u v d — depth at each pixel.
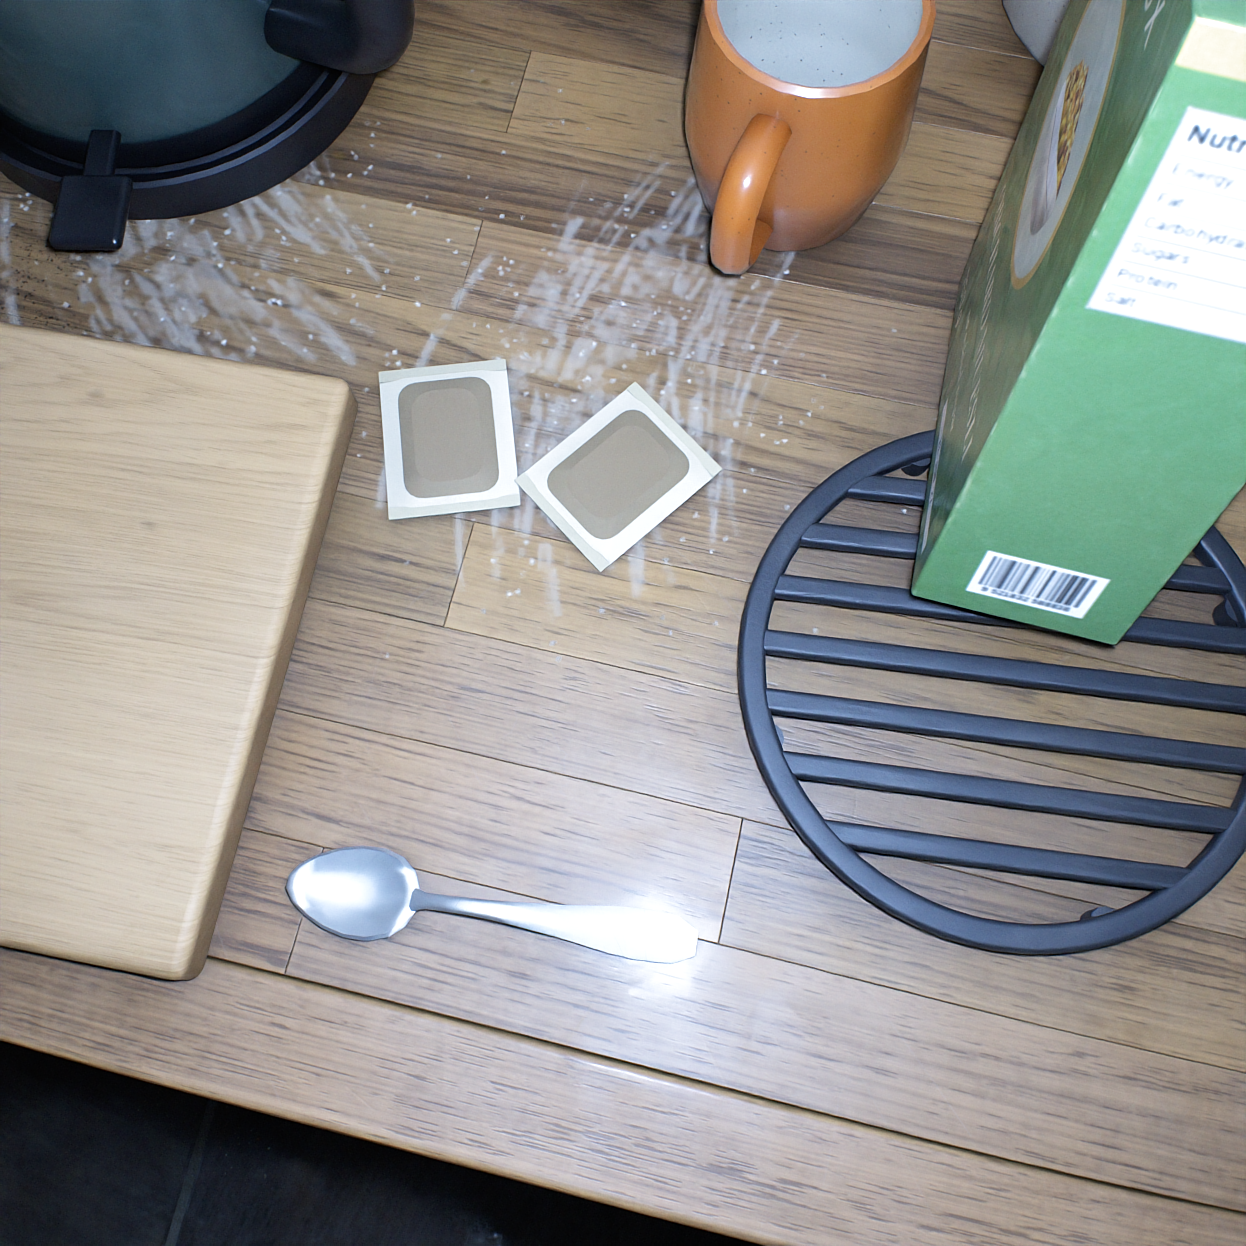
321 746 0.421
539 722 0.423
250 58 0.448
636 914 0.397
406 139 0.497
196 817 0.393
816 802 0.413
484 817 0.413
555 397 0.461
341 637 0.433
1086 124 0.303
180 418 0.436
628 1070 0.388
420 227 0.485
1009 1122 0.382
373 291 0.476
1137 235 0.266
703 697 0.424
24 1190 1.208
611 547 0.439
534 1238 1.189
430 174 0.492
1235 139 0.243
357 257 0.481
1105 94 0.289
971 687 0.424
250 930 0.403
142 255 0.482
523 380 0.463
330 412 0.436
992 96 0.499
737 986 0.395
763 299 0.472
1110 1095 0.383
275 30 0.441
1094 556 0.354
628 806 0.413
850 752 0.418
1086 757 0.416
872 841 0.391
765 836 0.409
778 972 0.396
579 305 0.473
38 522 0.425
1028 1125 0.381
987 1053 0.388
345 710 0.425
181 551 0.421
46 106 0.444
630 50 0.509
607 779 0.416
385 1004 0.396
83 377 0.442
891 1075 0.386
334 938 0.402
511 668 0.429
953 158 0.490
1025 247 0.346
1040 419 0.316
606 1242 1.187
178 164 0.477
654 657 0.429
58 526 0.424
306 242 0.483
